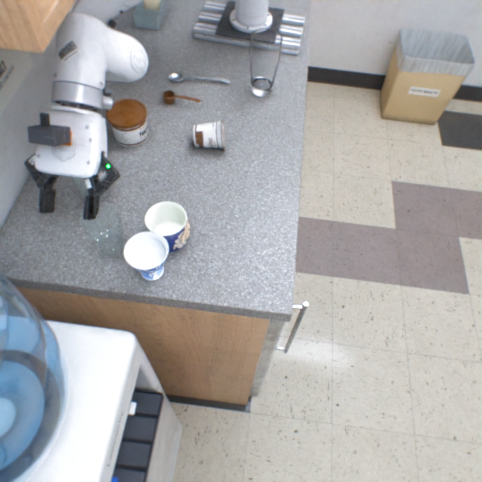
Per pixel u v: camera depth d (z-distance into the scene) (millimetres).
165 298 799
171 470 1315
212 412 1542
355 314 1779
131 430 877
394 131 2393
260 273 837
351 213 2064
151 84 1124
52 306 908
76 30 619
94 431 589
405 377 1648
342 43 2367
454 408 1596
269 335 969
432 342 1731
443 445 1524
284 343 1695
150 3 1264
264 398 1578
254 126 1059
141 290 804
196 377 1293
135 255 790
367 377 1640
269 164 994
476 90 2514
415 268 1916
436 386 1636
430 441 1529
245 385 1306
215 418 1531
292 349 1684
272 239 882
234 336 934
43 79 964
